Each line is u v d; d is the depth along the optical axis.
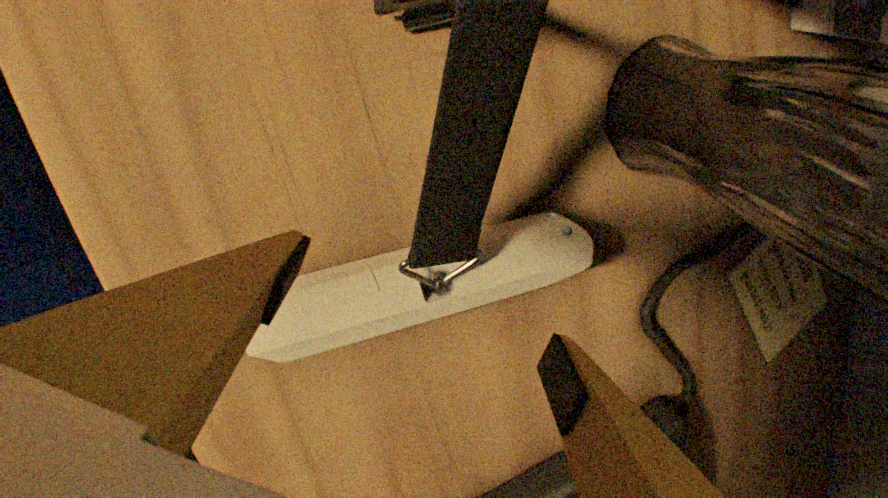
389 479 0.334
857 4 0.158
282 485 0.313
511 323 0.323
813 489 0.502
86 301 0.082
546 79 0.282
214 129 0.243
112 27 0.217
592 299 0.336
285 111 0.250
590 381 0.137
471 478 0.353
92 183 0.234
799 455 0.471
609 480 0.112
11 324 0.069
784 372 0.422
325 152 0.261
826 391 0.452
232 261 0.120
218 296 0.102
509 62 0.184
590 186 0.310
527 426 0.353
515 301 0.319
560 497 0.338
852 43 0.339
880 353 0.420
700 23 0.299
